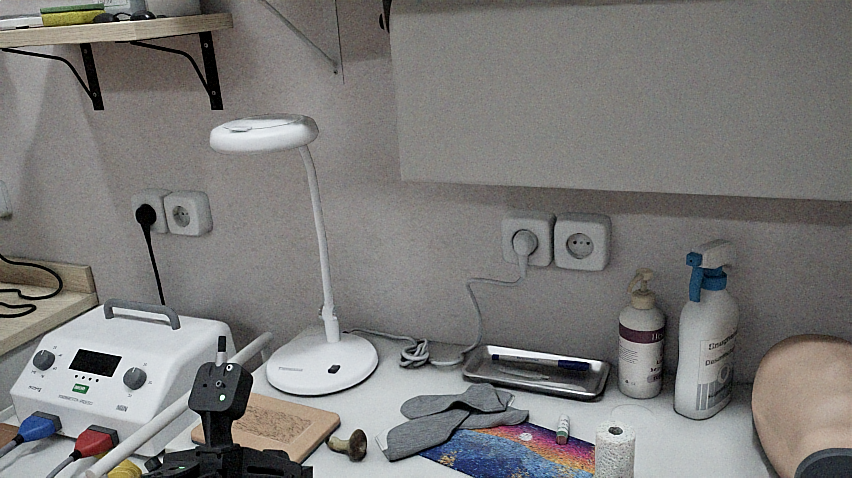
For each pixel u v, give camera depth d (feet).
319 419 3.178
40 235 4.977
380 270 3.944
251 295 4.386
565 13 2.616
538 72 2.726
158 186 4.377
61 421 3.852
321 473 2.887
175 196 4.204
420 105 2.965
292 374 3.518
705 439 2.927
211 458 2.051
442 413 3.161
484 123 2.882
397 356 3.774
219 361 2.129
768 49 2.395
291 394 3.481
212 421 2.068
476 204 3.578
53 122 4.545
